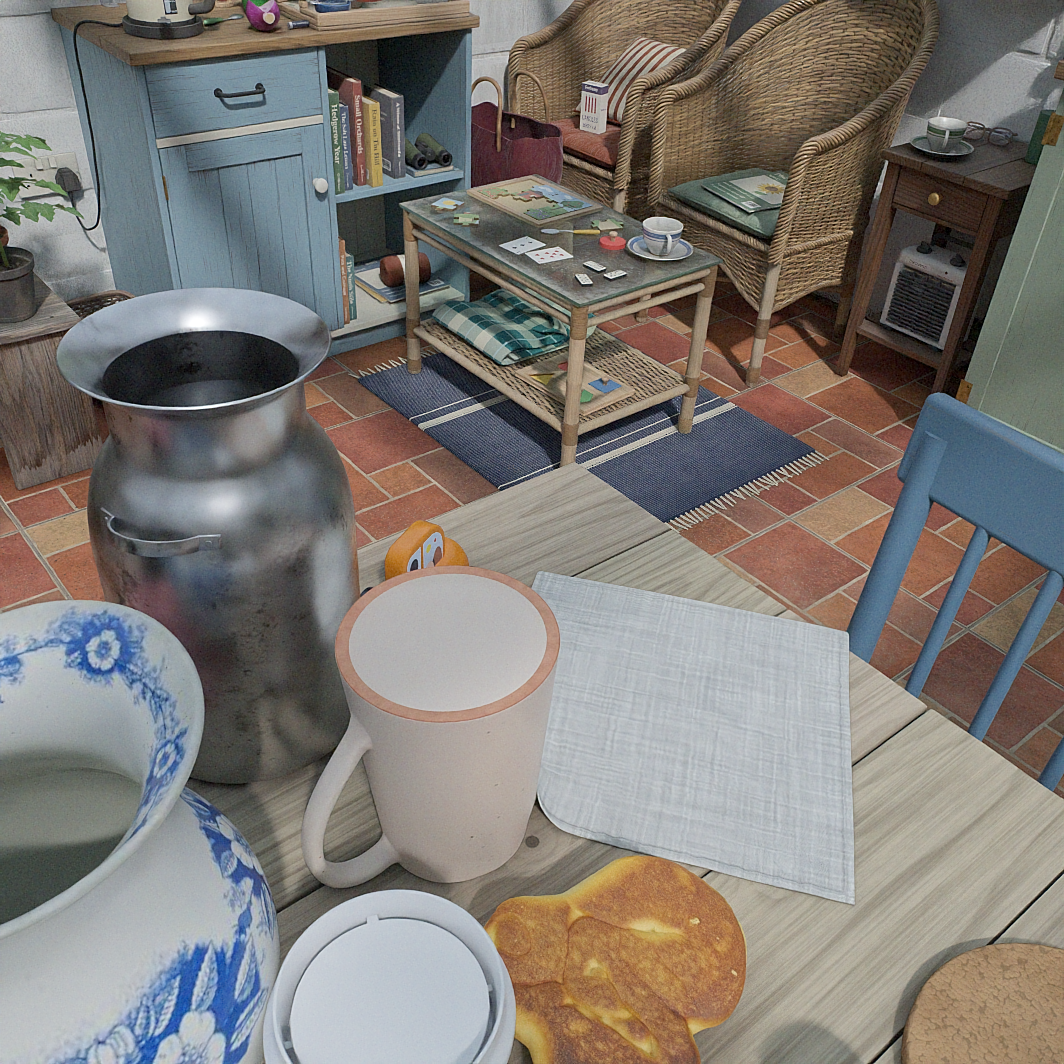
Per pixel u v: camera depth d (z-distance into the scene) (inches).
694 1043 22.29
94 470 25.34
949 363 103.32
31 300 83.79
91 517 25.26
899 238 119.09
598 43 130.22
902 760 30.95
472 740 22.67
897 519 36.47
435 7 98.24
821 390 111.44
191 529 23.97
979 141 103.69
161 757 17.22
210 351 26.83
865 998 25.00
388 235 126.33
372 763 24.43
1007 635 81.45
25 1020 16.07
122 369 25.44
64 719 19.25
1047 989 24.94
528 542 38.39
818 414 107.27
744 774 30.13
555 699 32.09
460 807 24.34
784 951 25.84
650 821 28.64
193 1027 17.78
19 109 96.17
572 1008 22.57
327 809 24.18
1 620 18.96
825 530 91.24
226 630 25.38
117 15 92.92
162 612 25.08
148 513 24.00
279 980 19.11
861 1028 24.42
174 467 23.68
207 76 88.62
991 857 28.39
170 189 91.29
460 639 24.05
